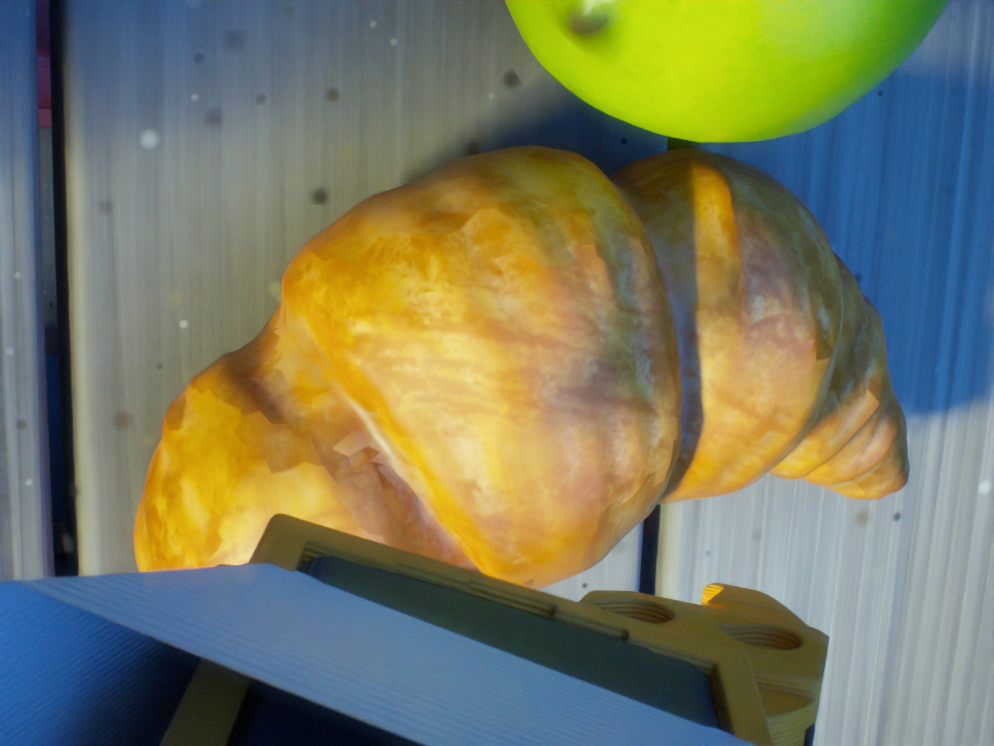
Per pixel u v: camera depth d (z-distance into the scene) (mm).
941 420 342
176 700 98
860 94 254
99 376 288
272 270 292
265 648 76
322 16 283
